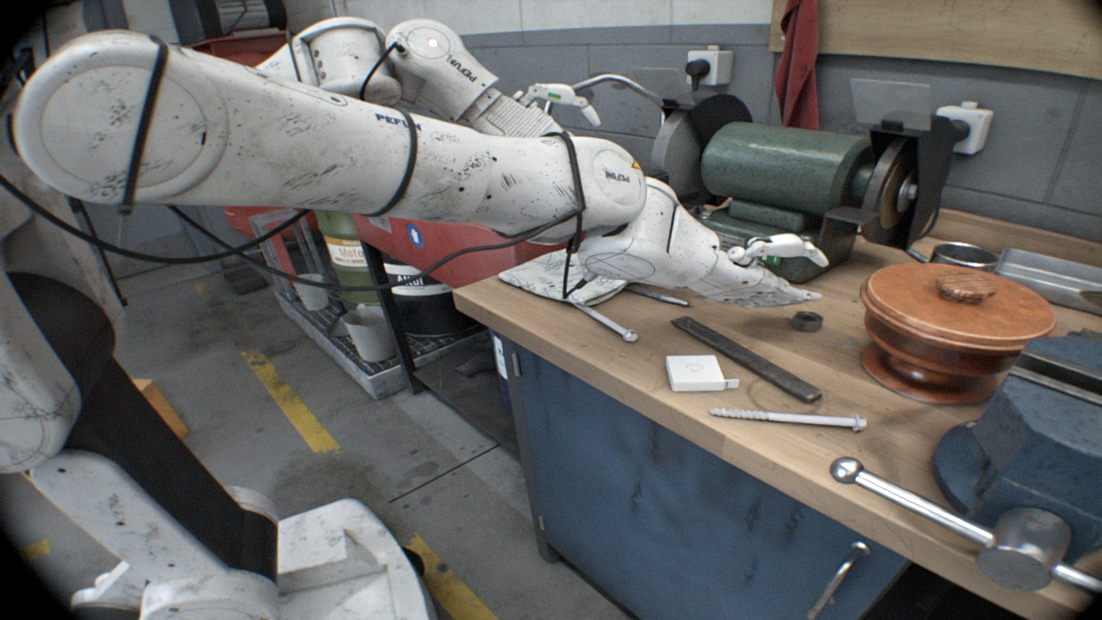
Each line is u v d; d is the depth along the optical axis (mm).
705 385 529
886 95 870
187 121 217
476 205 349
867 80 880
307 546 893
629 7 1149
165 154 220
